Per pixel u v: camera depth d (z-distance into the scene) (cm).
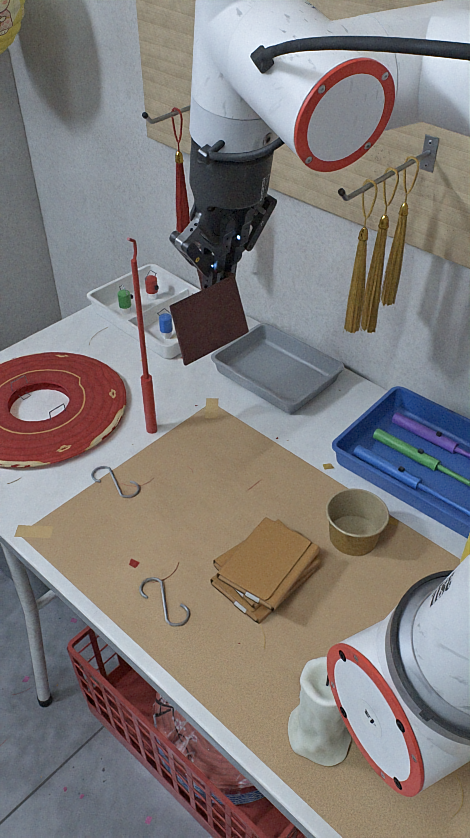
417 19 52.4
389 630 52.4
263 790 69.1
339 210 98.8
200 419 105.1
